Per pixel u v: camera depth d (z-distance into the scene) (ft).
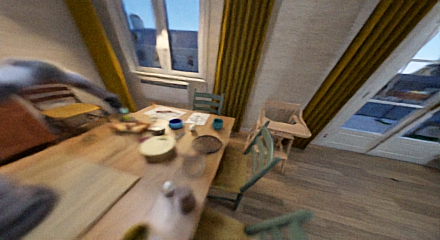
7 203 0.970
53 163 1.698
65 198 1.325
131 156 1.959
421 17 2.595
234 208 3.046
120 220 1.215
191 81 5.604
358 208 3.434
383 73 3.817
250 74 4.312
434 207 3.649
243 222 2.910
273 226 1.325
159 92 6.088
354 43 3.141
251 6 3.223
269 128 3.137
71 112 4.630
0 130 3.191
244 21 3.497
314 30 3.604
